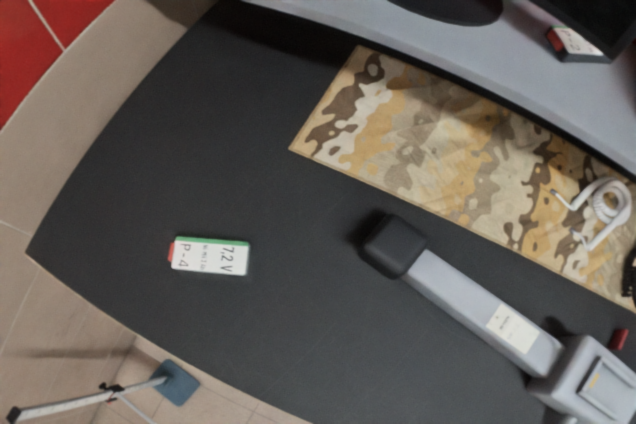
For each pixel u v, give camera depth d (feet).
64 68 1.803
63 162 2.181
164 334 1.799
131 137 2.136
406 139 2.131
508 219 1.989
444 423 1.659
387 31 1.366
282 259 1.925
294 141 2.120
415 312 1.844
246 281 1.889
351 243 1.952
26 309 2.328
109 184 2.044
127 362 4.444
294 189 2.038
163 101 2.211
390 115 2.176
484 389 1.710
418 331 1.814
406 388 1.724
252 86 2.239
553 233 1.964
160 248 1.935
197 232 1.964
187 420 4.229
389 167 2.077
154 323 1.815
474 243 1.952
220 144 2.118
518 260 1.921
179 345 1.784
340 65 2.291
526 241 1.951
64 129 2.054
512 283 1.883
